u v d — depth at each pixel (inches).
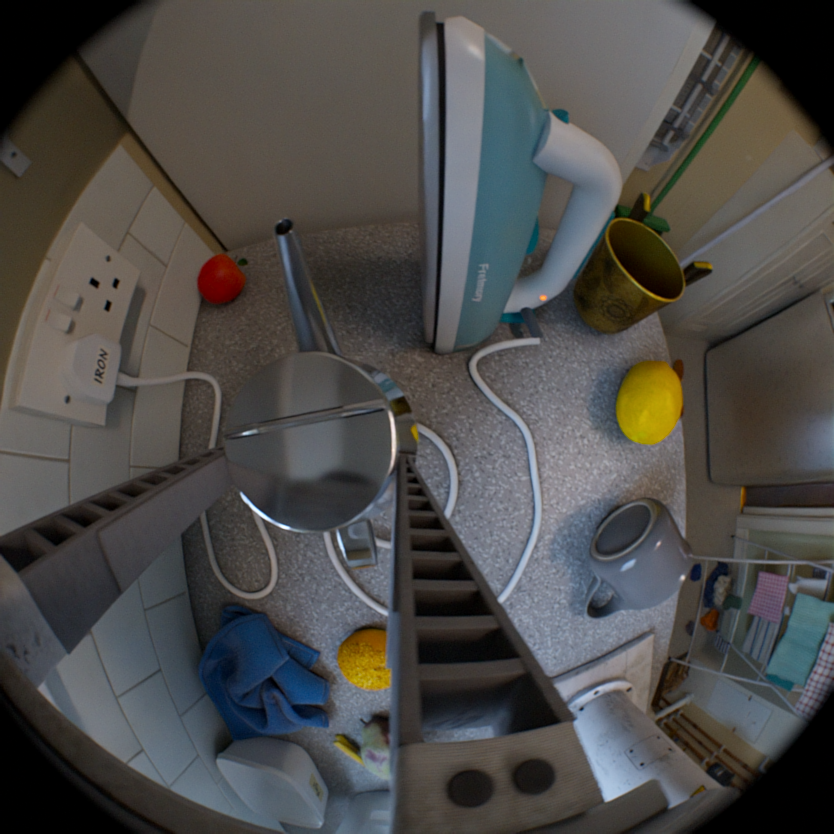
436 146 4.17
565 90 5.87
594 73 4.70
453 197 5.32
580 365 11.91
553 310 12.37
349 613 10.49
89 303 5.36
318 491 3.75
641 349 11.98
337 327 12.46
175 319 11.19
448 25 2.07
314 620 10.44
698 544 41.59
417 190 12.15
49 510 4.44
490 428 11.58
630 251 9.59
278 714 8.12
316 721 8.51
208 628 10.29
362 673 8.74
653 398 8.91
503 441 11.48
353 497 3.78
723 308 33.10
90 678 3.52
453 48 2.46
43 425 4.57
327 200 12.35
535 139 4.23
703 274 7.14
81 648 3.83
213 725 8.13
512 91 3.20
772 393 27.18
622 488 10.97
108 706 3.51
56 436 5.10
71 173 3.37
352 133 8.64
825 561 12.14
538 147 4.38
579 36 3.34
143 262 8.45
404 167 10.70
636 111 5.65
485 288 8.17
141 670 5.96
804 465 19.34
